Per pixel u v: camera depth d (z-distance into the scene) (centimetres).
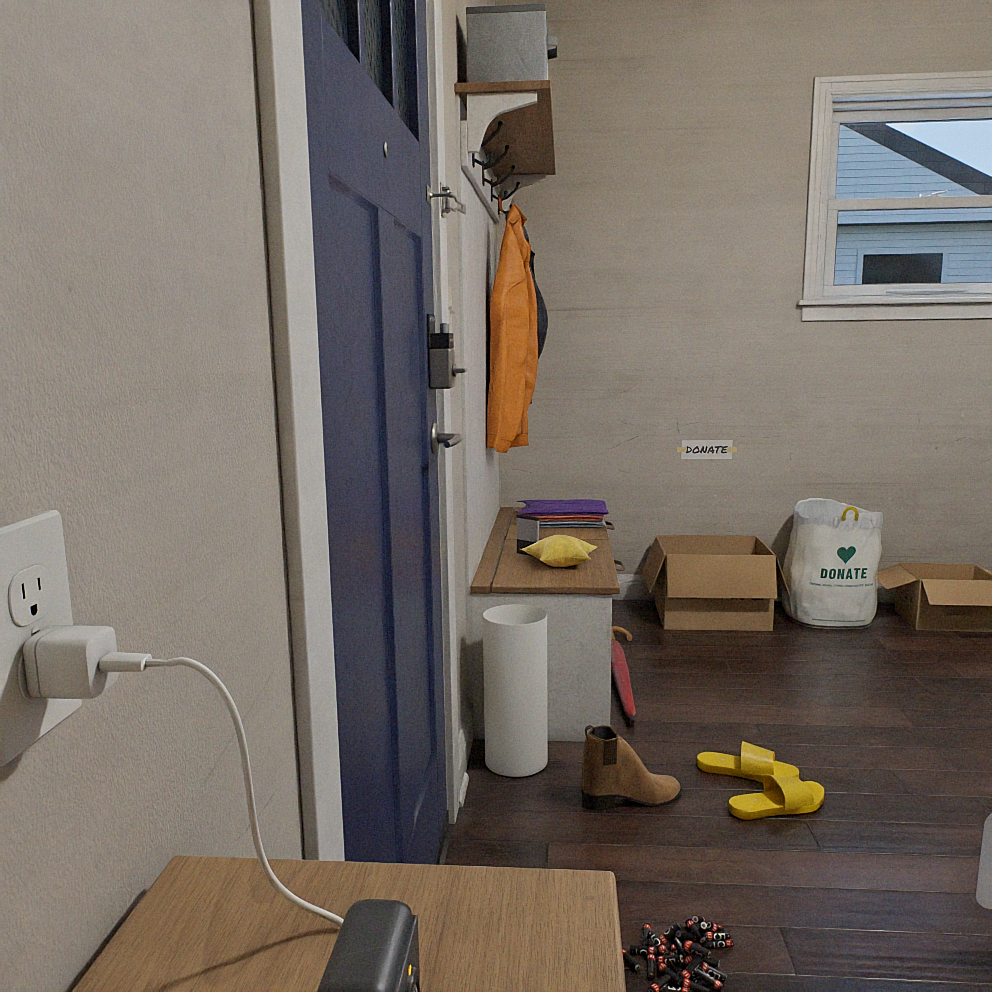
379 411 129.5
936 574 344.8
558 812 204.2
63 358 46.2
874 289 345.7
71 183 46.9
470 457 236.6
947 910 167.8
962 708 257.7
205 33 64.4
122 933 48.4
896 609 347.4
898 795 209.7
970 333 339.0
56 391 45.5
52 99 45.1
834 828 196.1
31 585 42.4
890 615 343.6
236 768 70.6
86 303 48.4
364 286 120.2
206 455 64.6
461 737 221.1
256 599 75.2
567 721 238.9
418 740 165.4
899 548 356.9
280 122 76.3
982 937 160.1
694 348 348.4
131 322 53.4
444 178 180.5
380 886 52.2
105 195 50.4
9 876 41.7
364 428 120.4
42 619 43.5
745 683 278.4
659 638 320.9
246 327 72.7
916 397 345.1
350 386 112.5
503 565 253.7
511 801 209.3
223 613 67.9
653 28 327.5
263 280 76.8
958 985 148.4
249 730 73.6
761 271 340.8
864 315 339.6
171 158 58.8
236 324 70.5
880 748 233.6
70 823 46.9
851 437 350.1
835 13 321.6
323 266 95.9
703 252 341.2
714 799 209.0
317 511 87.9
